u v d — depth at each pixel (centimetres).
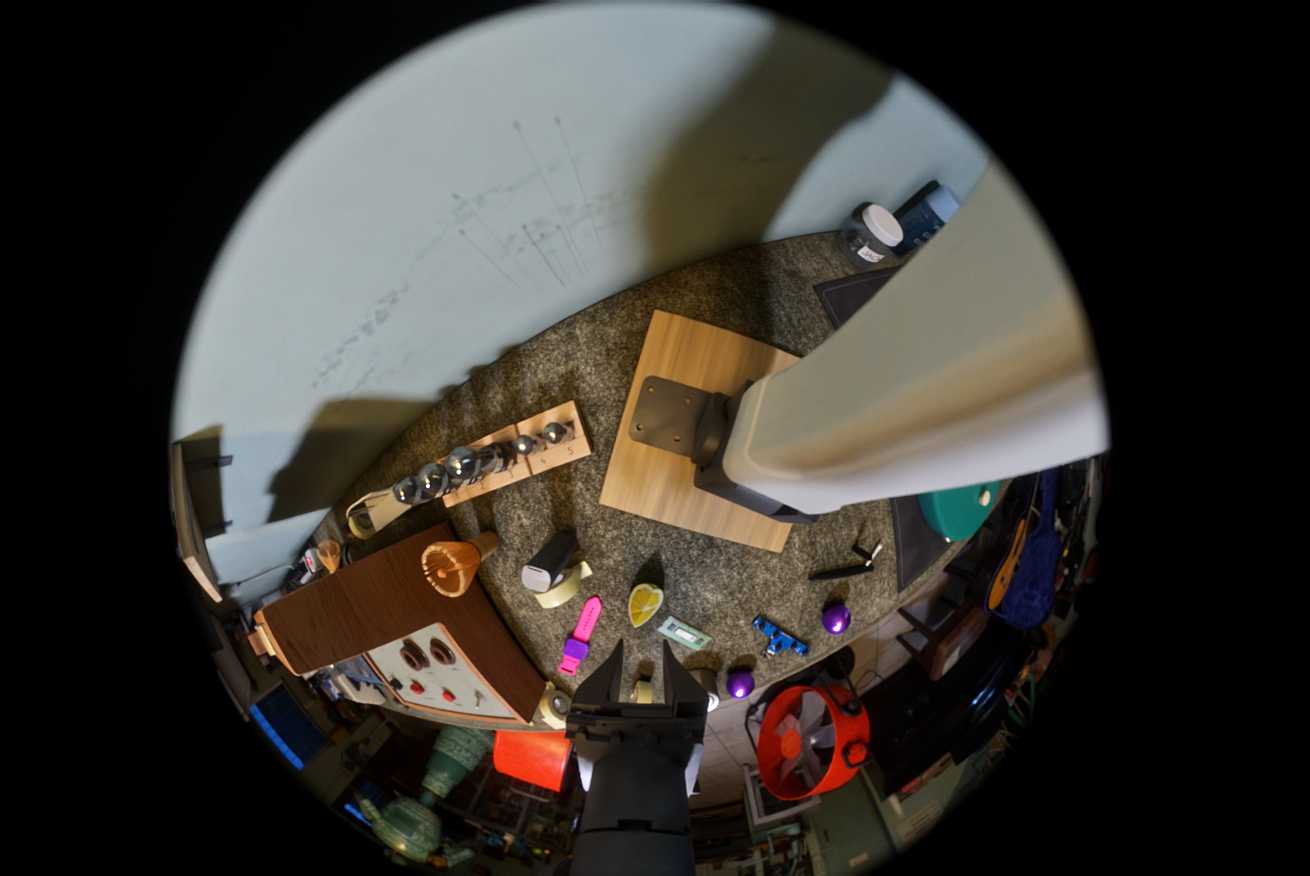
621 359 29.3
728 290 27.7
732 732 125.7
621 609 32.4
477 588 31.9
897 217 20.4
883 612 30.4
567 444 29.0
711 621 31.9
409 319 15.6
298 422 13.6
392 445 32.4
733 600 31.4
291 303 5.6
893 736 68.8
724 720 124.4
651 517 29.9
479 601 31.1
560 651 33.9
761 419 11.5
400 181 5.4
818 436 7.3
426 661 26.1
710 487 15.5
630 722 11.1
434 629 25.2
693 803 144.7
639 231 19.3
